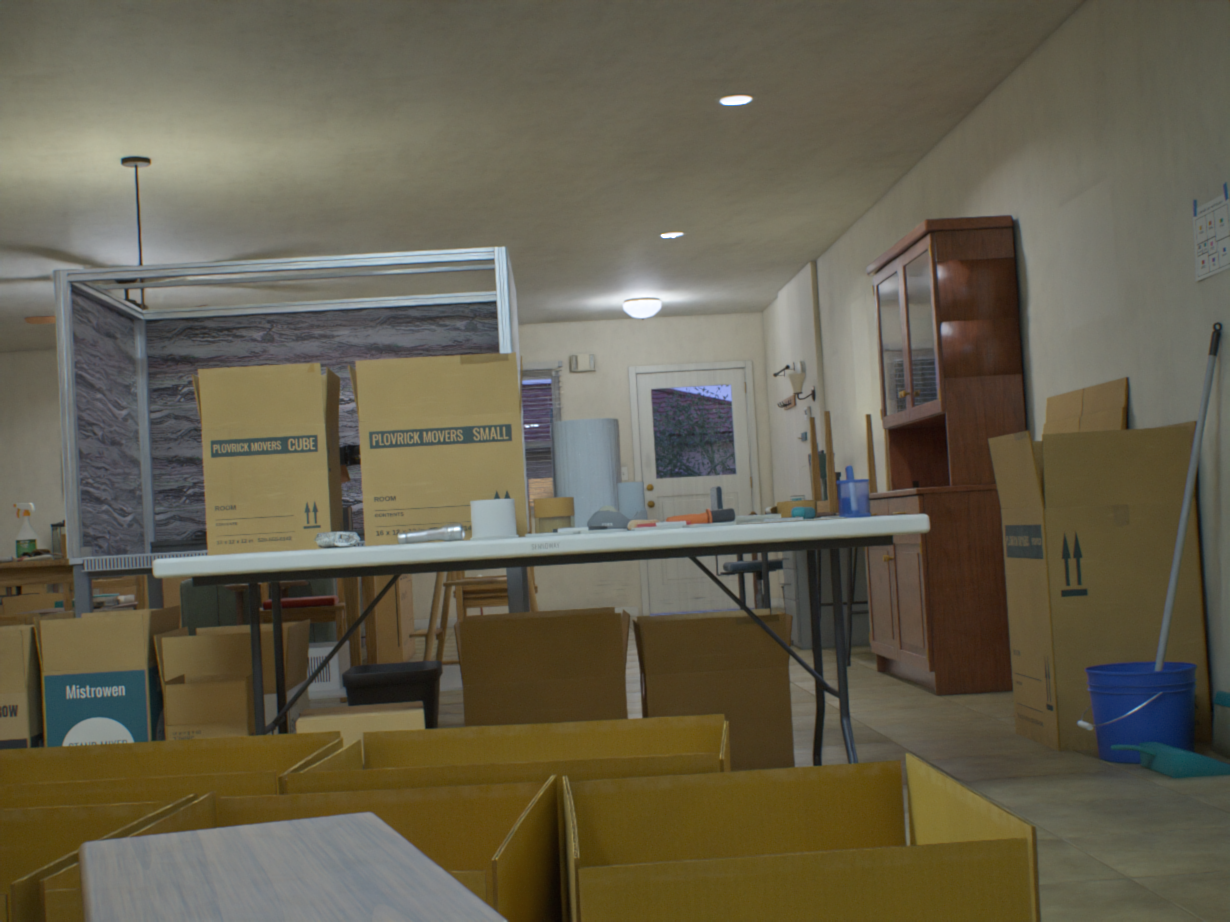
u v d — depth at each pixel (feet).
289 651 16.242
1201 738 17.419
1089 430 20.559
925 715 21.032
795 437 43.097
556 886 5.858
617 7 19.376
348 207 30.005
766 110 24.675
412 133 24.815
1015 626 18.670
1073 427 21.185
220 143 24.740
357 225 31.757
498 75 21.952
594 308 45.706
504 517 14.288
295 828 3.090
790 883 4.465
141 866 2.802
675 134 25.858
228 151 25.265
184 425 23.266
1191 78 17.214
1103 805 14.136
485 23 19.689
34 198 27.745
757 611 17.671
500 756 7.280
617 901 4.443
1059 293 21.809
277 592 15.184
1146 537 17.471
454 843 6.021
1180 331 17.876
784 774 6.005
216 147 24.971
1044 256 22.342
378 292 40.454
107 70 20.696
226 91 21.956
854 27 20.725
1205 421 17.352
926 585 23.217
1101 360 20.368
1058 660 17.381
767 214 33.111
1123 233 19.389
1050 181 21.916
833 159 28.348
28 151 24.546
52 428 47.565
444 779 6.097
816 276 39.438
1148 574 17.458
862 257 34.127
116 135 23.913
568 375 48.293
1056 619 17.396
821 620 32.620
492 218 31.847
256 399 14.691
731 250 37.260
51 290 37.292
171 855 2.888
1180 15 17.403
